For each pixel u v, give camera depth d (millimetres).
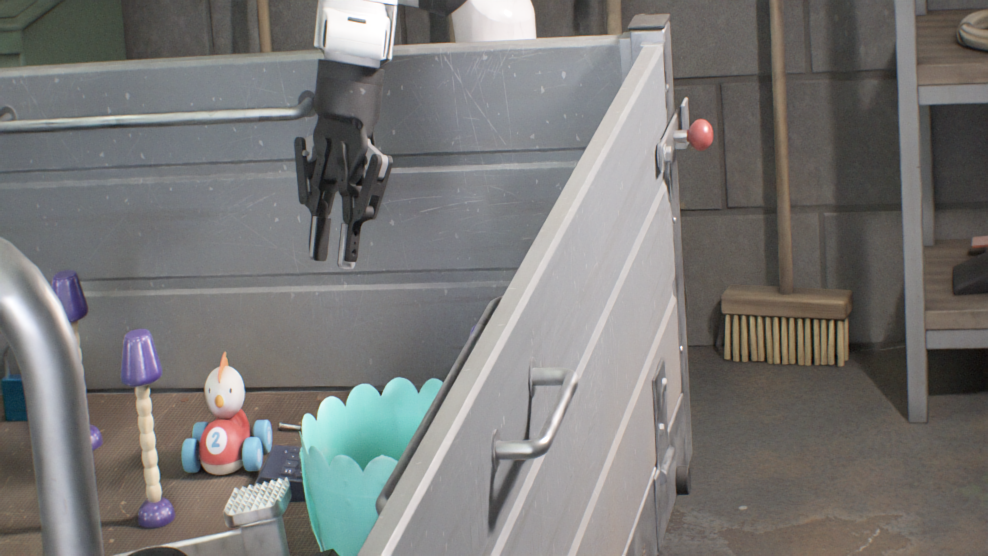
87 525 1196
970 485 4075
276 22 4803
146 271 3012
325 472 2449
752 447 4312
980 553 3851
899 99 4196
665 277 2762
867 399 4442
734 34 4598
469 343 2141
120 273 3021
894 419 4349
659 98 2741
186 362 3028
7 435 2970
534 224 2881
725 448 4321
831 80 4576
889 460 4199
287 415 2932
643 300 2627
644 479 2620
